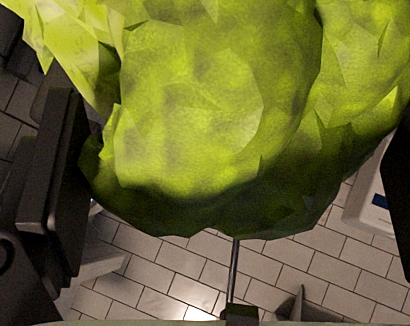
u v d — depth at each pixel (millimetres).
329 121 120
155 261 1690
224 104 92
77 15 152
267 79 93
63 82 719
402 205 134
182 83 91
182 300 1671
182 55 89
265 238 139
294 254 1667
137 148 101
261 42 92
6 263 102
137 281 1686
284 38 95
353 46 110
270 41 93
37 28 165
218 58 89
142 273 1688
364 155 148
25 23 168
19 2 166
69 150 117
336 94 115
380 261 1649
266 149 101
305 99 107
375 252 1653
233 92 92
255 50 91
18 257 101
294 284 1656
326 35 110
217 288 1668
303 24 101
